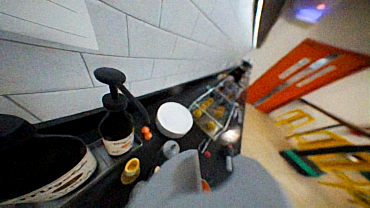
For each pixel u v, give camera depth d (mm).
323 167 2308
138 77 375
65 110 281
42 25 181
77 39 207
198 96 867
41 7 173
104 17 214
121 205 277
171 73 532
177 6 312
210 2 413
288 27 2771
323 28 2665
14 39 180
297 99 3491
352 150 1867
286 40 2882
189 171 97
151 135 408
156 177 70
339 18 2572
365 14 2509
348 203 2203
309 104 3122
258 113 3763
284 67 3191
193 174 102
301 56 2982
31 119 255
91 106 319
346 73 2943
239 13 697
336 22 2600
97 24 214
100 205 267
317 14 2534
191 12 367
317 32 2707
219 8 484
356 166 2126
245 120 2893
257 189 54
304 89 3305
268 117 3897
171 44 390
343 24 2597
